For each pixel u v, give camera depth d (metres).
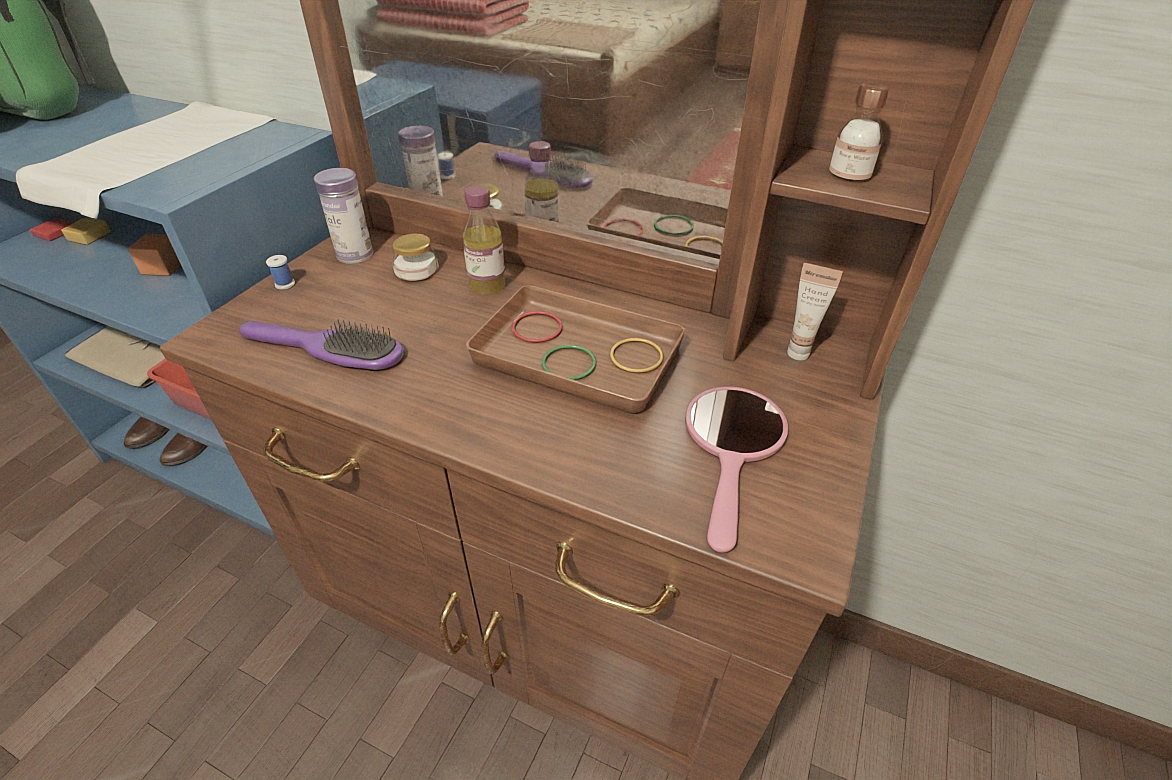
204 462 1.514
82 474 1.582
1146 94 0.584
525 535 0.741
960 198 0.710
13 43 0.957
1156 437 0.779
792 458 0.687
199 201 0.838
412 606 1.045
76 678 1.199
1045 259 0.711
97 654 1.236
